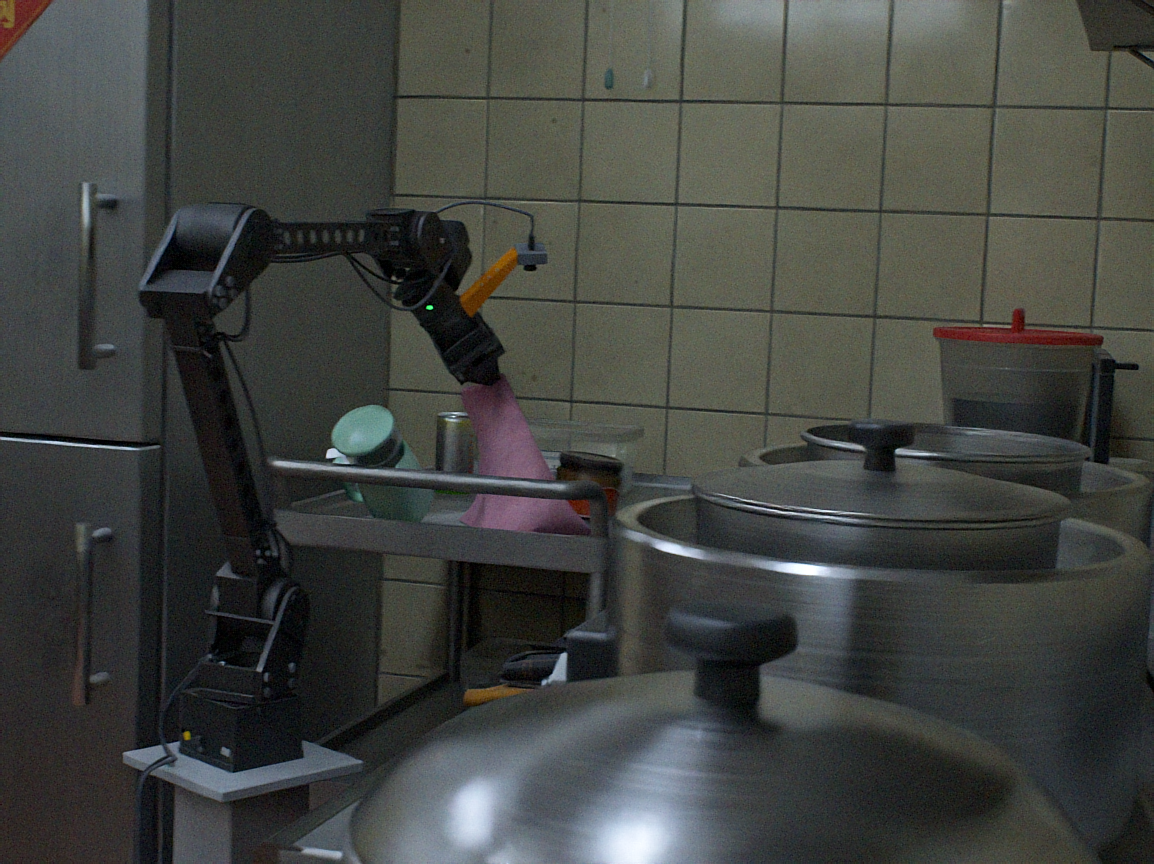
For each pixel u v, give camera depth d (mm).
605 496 2124
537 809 555
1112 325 2607
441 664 2957
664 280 2795
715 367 2783
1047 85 2607
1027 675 902
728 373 2778
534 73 2830
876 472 1020
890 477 1002
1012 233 2638
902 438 1015
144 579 2265
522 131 2843
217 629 1910
